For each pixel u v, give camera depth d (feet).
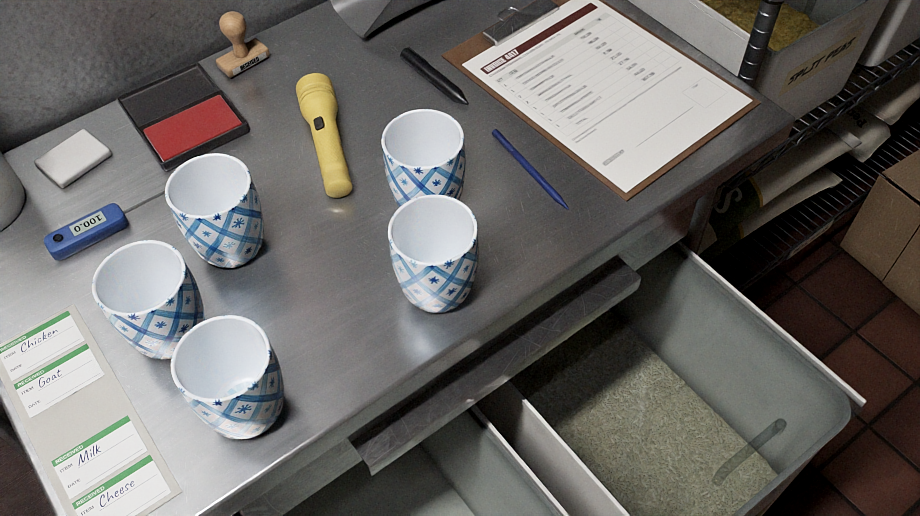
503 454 3.237
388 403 2.661
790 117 3.230
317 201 3.058
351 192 3.078
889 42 4.552
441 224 2.736
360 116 3.306
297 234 2.972
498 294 2.798
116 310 2.610
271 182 3.119
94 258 2.938
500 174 3.107
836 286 6.284
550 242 2.917
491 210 3.008
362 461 4.330
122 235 2.994
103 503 2.415
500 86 3.357
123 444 2.519
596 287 3.121
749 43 3.543
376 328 2.736
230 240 2.718
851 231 6.292
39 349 2.722
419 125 2.904
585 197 3.030
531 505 3.271
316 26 3.634
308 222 3.002
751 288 6.297
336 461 2.823
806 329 6.077
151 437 2.537
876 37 4.530
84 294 2.850
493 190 3.063
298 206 3.047
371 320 2.754
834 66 4.258
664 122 3.213
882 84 4.757
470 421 3.380
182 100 3.376
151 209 3.060
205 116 3.267
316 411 2.570
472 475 3.801
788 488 5.399
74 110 3.375
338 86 3.410
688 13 4.011
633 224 2.954
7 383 2.655
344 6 3.673
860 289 6.262
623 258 3.213
